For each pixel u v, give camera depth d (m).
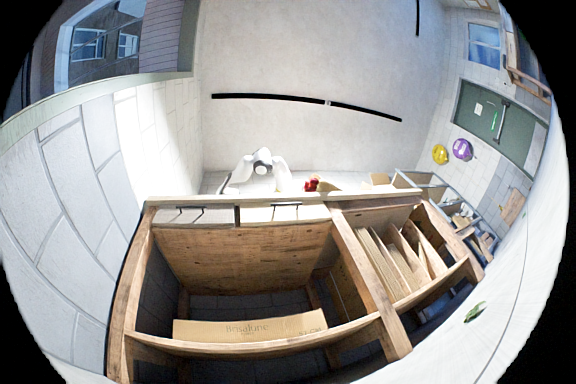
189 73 1.344
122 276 0.455
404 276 0.713
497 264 0.401
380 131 2.714
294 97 2.161
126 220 0.599
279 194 0.951
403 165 3.253
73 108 0.231
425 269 0.736
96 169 0.399
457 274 0.719
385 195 1.092
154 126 0.870
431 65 2.023
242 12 1.420
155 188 0.937
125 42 3.149
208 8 1.284
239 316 1.061
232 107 2.140
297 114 2.356
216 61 1.750
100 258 0.378
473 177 1.909
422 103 2.487
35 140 0.104
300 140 2.587
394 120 2.594
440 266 0.725
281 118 2.352
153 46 1.380
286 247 0.910
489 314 0.116
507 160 1.136
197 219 0.764
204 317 1.001
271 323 0.544
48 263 0.132
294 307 1.166
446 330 0.281
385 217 1.234
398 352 0.337
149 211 0.764
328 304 1.194
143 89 0.654
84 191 0.335
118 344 0.245
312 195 0.973
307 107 2.320
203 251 0.823
